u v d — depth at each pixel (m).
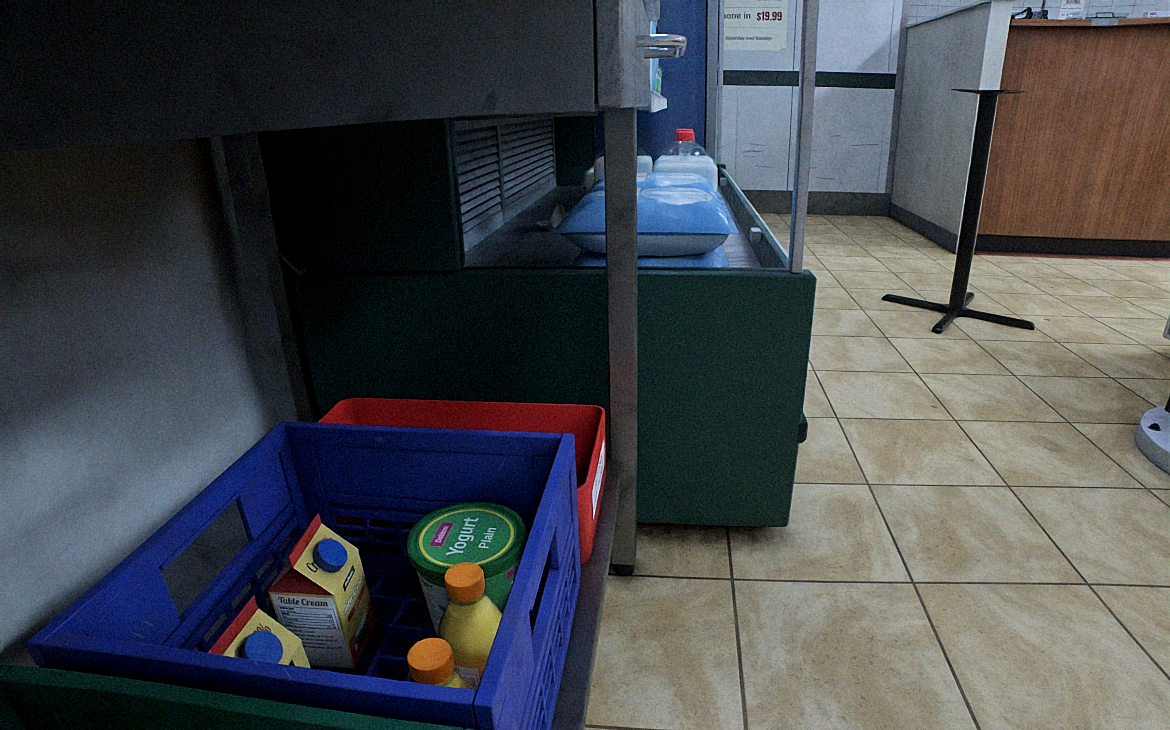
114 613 0.444
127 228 0.745
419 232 0.987
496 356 1.056
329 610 0.561
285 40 0.391
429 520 0.634
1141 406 1.581
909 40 3.832
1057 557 1.054
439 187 0.956
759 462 1.080
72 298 0.672
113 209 0.722
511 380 1.071
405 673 0.610
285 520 0.683
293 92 0.405
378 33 0.385
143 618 0.472
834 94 4.085
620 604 1.009
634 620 0.976
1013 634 0.901
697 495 1.119
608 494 0.902
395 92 0.399
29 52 0.411
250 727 0.345
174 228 0.827
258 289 0.935
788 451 1.066
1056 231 3.207
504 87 0.391
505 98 0.394
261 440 0.644
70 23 0.400
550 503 0.537
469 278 1.009
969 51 3.015
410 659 0.423
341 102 0.404
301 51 0.393
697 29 2.524
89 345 0.697
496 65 0.386
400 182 0.959
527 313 1.021
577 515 0.683
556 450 0.646
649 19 0.769
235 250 0.963
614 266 0.864
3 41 0.410
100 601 0.430
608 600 1.019
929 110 3.560
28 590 0.625
